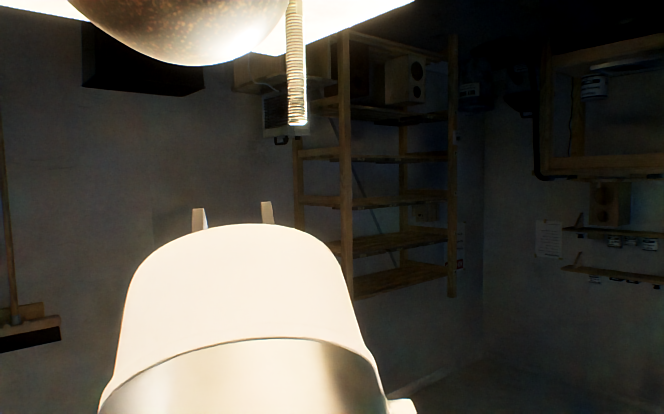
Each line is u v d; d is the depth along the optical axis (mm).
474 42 2960
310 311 125
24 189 1764
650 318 3042
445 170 3562
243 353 97
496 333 3957
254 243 139
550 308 3568
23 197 1763
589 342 3358
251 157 2418
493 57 3358
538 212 3588
